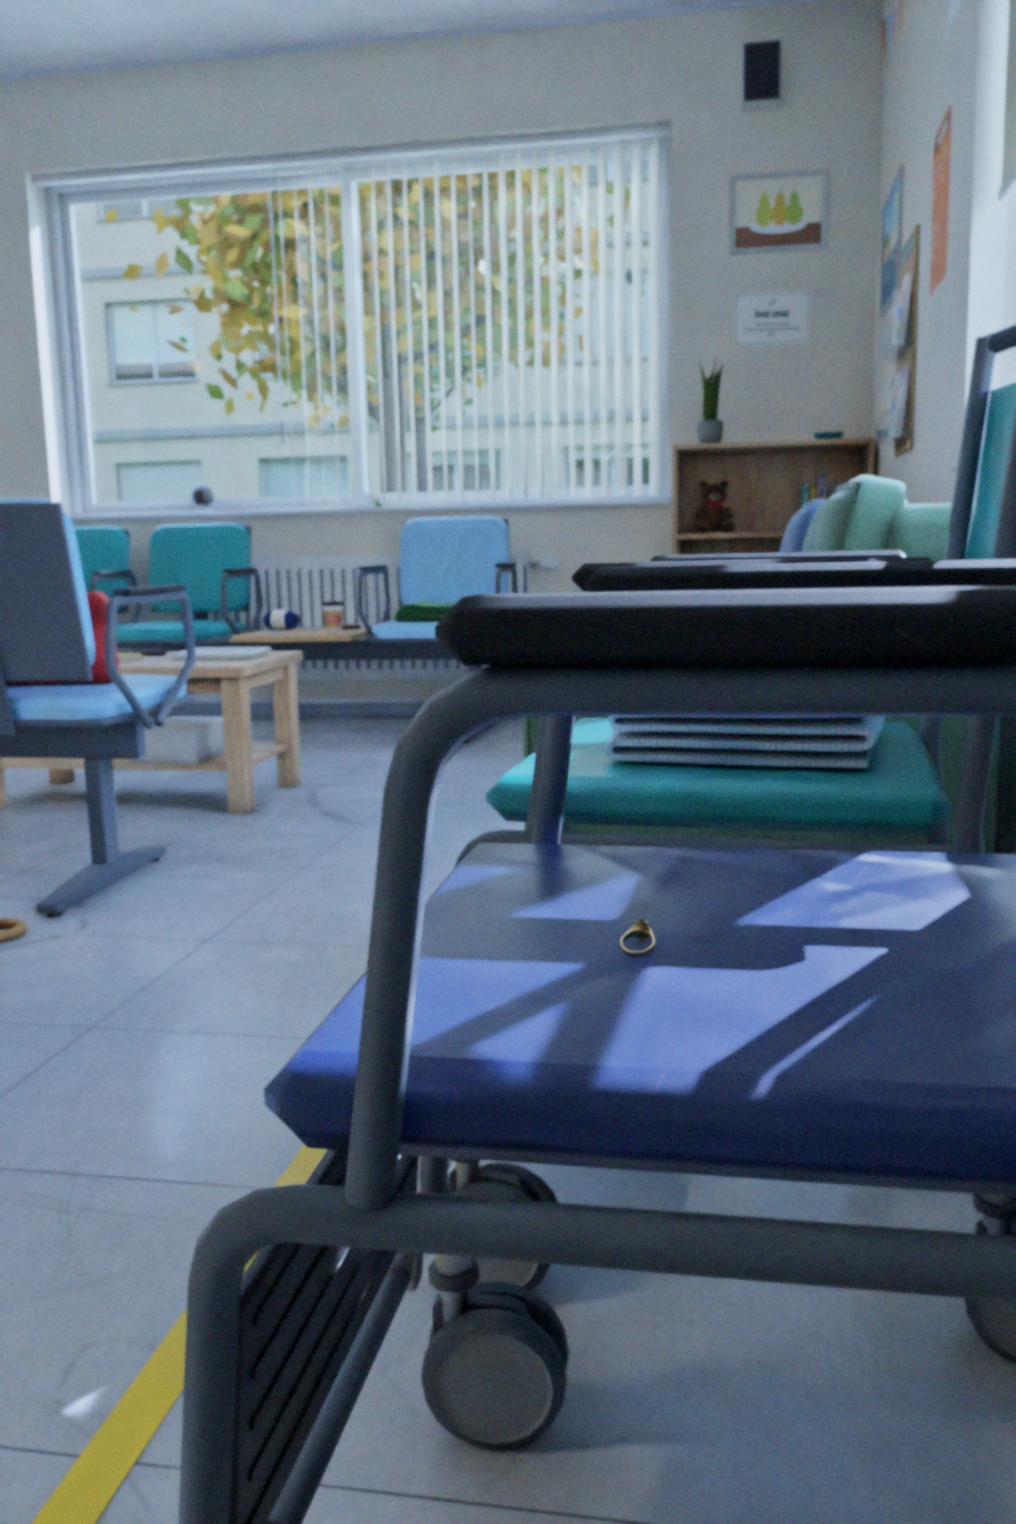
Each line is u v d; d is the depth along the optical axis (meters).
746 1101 0.528
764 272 4.995
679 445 4.873
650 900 0.795
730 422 5.114
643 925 0.705
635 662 0.466
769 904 0.781
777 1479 1.019
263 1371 0.659
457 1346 1.042
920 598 0.442
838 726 1.205
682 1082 0.537
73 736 2.810
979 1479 1.014
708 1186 1.482
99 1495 1.016
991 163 2.842
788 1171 0.530
